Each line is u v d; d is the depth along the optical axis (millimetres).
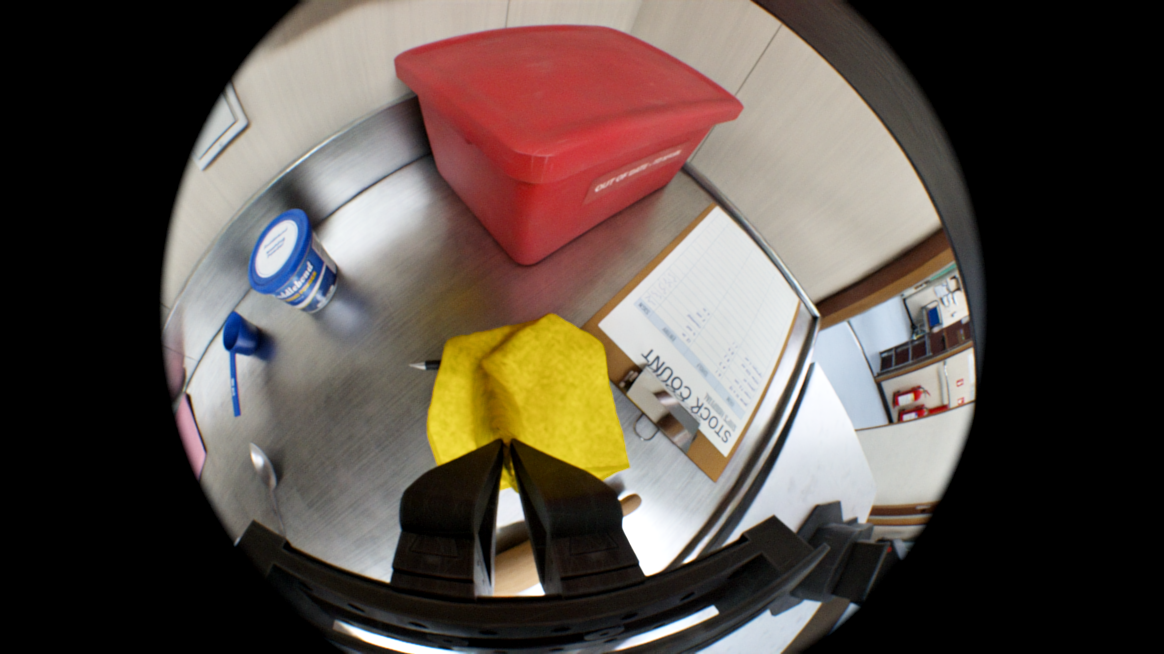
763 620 147
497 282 274
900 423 615
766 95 277
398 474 189
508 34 200
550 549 53
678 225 356
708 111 191
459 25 189
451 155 231
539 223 215
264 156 131
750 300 334
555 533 53
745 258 361
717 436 259
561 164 133
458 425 216
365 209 271
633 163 229
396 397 214
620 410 254
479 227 292
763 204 414
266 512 110
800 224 374
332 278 221
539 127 134
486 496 69
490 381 187
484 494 66
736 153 393
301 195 200
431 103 150
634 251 322
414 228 276
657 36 321
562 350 239
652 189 351
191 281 88
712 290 324
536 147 122
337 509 154
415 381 224
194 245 85
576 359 239
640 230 337
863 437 820
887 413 1606
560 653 129
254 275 137
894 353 1628
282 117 121
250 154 112
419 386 223
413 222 278
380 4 101
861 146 202
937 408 895
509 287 275
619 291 296
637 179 277
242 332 151
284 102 110
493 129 122
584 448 222
